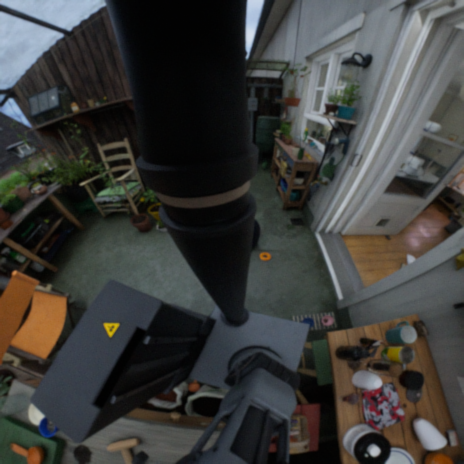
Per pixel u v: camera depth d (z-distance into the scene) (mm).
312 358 982
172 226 79
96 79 938
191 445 231
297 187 1825
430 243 1724
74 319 1123
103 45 668
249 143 57
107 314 166
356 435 230
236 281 147
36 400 76
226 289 158
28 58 546
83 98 1081
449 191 2359
